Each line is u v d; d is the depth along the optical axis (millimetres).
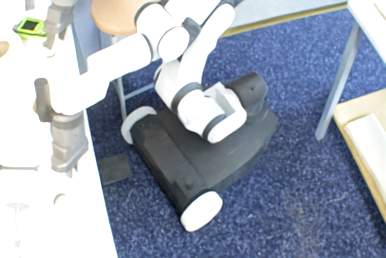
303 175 2080
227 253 1882
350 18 2662
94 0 1832
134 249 1892
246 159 1937
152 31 932
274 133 2207
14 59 1219
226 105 1938
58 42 1385
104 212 1076
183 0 940
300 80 2387
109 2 1822
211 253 1882
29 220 1059
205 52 1434
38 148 1174
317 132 2156
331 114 2005
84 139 1001
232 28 2591
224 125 1851
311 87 2361
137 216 1976
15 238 1031
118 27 1738
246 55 2483
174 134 2008
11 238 1031
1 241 1025
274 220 1961
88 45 2239
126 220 1965
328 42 2543
